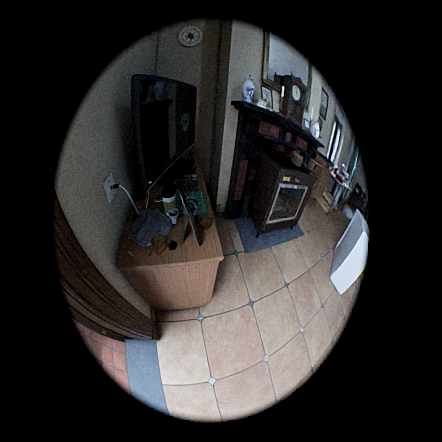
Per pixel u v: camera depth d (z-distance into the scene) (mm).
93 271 223
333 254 1207
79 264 164
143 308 595
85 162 206
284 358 547
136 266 393
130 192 614
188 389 435
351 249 670
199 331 749
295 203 1258
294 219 1314
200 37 579
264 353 617
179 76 866
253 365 565
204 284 602
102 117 246
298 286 971
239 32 409
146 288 529
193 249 470
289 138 1012
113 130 352
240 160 1121
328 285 905
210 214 600
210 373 539
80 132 149
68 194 142
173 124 625
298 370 421
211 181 1670
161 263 417
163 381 443
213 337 726
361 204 2164
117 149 420
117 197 455
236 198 1379
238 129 988
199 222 530
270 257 1205
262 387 418
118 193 465
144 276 460
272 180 982
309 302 835
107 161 346
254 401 341
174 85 487
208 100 1105
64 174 116
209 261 457
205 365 579
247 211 1637
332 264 1093
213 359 613
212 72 902
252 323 793
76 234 177
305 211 1830
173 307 765
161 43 537
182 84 558
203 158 1522
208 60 801
